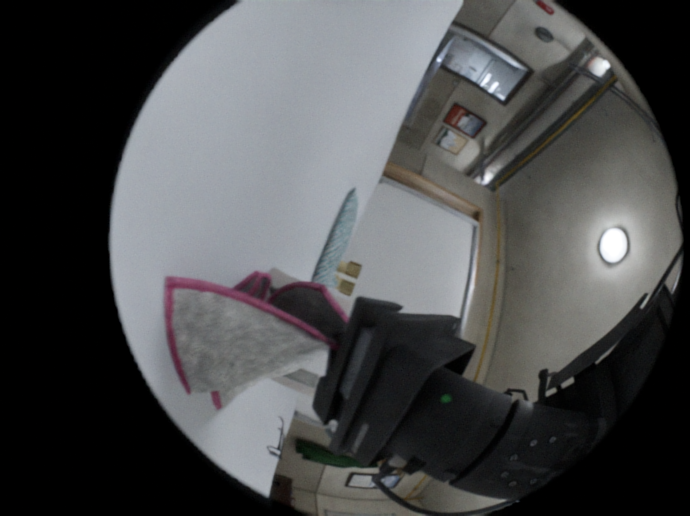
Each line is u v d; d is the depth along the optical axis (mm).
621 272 522
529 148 1903
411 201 1349
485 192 2322
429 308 1106
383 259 1129
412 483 626
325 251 371
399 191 1349
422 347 65
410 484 611
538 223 1653
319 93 97
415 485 602
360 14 51
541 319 1192
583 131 976
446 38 710
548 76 1213
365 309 72
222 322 63
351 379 63
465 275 1273
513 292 1700
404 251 1191
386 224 1219
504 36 984
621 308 428
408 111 1100
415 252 1213
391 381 53
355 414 52
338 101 133
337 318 129
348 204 400
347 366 67
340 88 120
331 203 299
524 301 1494
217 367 50
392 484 585
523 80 1563
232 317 69
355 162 334
